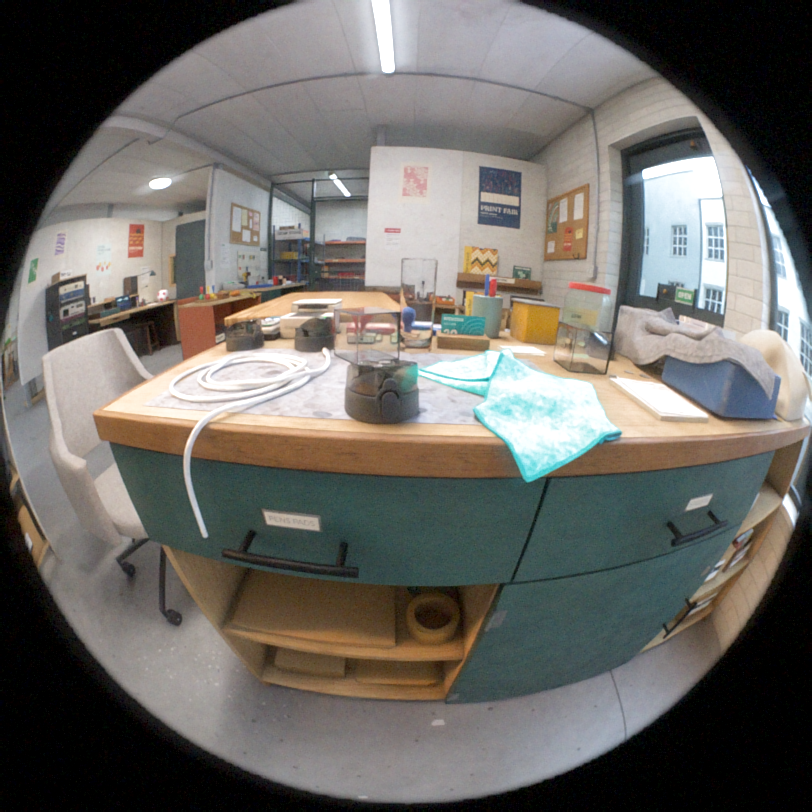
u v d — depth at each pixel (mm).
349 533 320
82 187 1588
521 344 696
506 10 528
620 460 283
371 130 2469
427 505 305
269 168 3361
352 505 305
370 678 617
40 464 1171
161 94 893
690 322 708
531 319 692
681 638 624
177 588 868
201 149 2133
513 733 496
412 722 565
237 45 726
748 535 529
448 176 2534
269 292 3158
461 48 1071
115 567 830
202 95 1224
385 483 295
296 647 478
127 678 361
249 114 1798
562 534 325
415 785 323
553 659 478
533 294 2912
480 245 2774
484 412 310
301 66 1229
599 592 381
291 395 352
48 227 1450
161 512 322
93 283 2930
